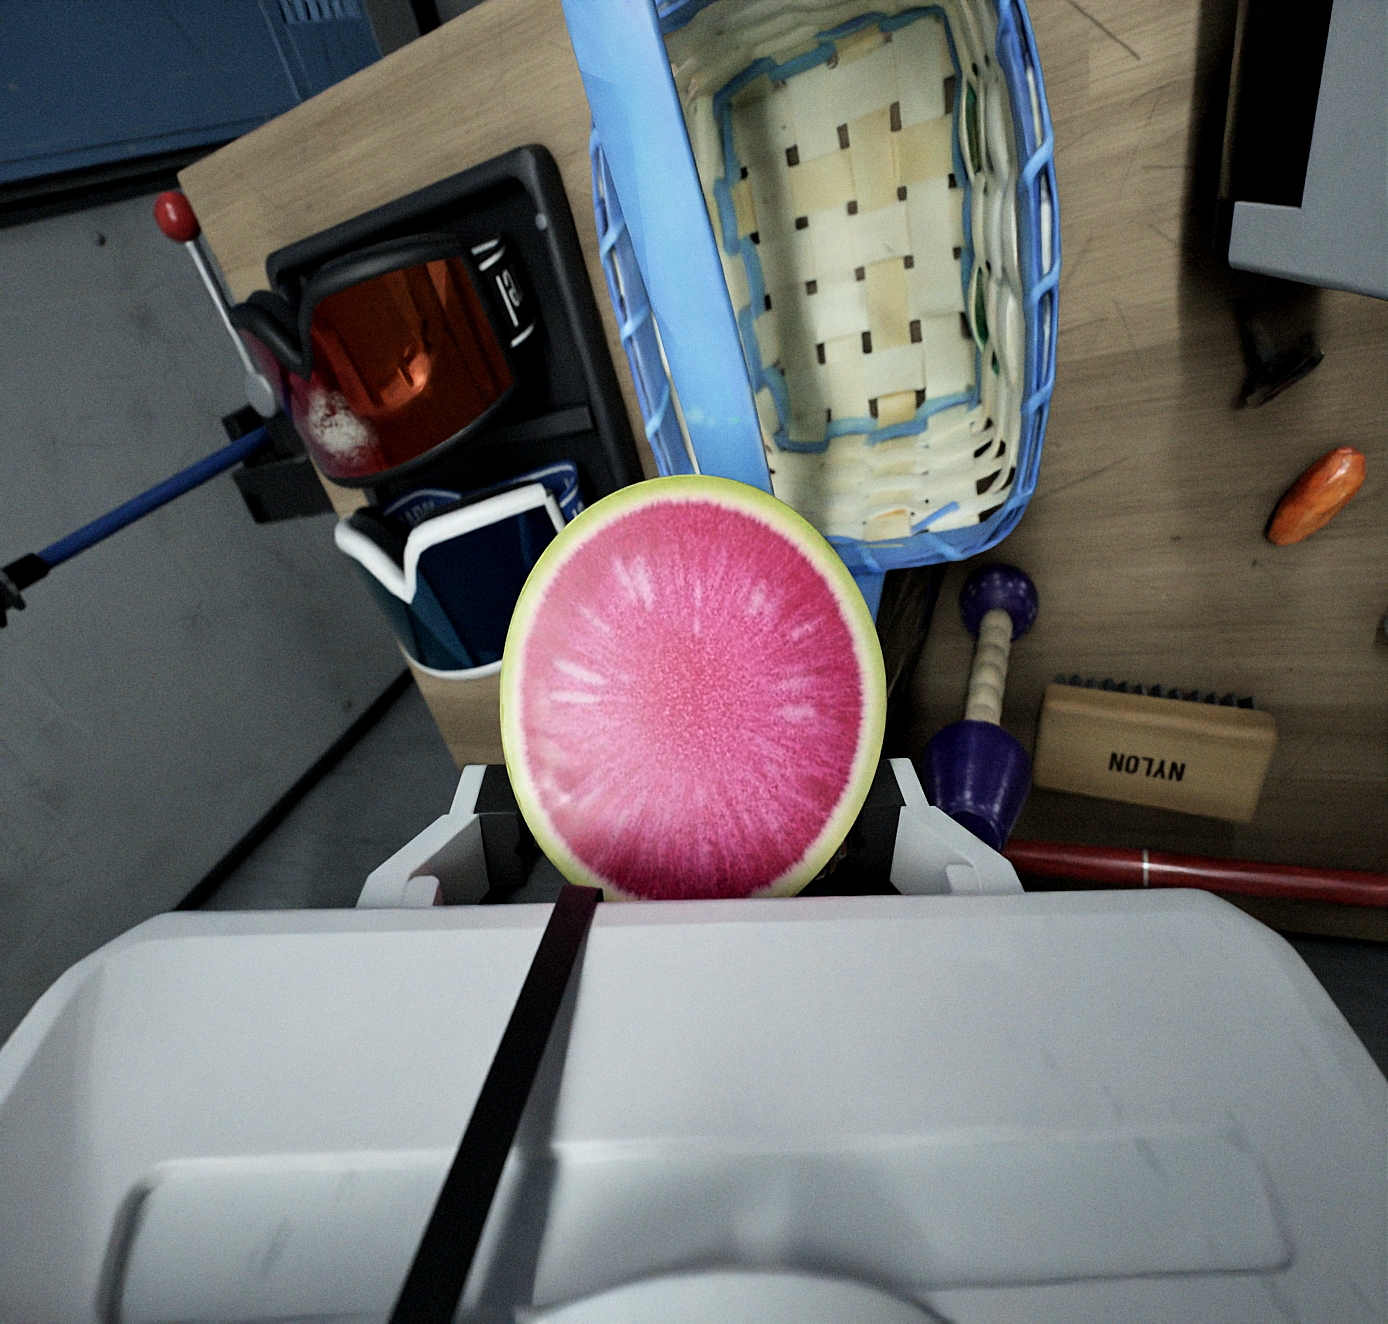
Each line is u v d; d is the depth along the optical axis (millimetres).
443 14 1212
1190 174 312
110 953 117
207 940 121
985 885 144
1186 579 391
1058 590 419
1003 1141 102
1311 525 344
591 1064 106
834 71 335
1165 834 471
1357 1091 105
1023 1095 104
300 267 476
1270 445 349
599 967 119
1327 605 373
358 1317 83
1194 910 130
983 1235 93
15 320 705
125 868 783
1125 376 356
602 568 155
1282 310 323
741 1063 107
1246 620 390
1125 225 328
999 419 321
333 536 1004
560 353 454
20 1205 88
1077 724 417
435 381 396
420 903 138
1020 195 250
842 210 363
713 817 156
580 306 419
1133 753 413
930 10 305
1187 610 399
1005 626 406
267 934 122
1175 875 445
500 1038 109
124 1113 99
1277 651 392
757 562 156
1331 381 329
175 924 123
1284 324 325
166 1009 111
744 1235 93
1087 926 127
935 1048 109
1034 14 305
